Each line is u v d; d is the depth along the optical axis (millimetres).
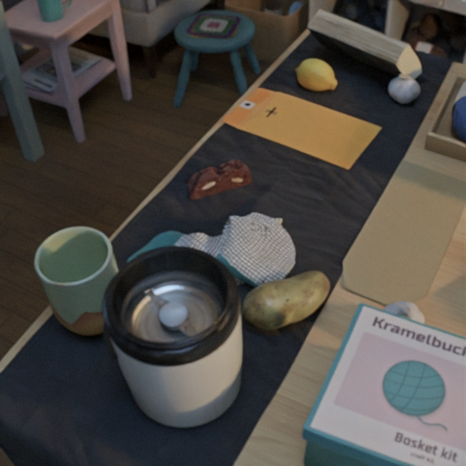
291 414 620
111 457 590
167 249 578
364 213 813
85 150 2190
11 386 649
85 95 2441
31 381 654
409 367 554
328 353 669
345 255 764
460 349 564
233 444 599
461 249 764
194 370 528
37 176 2104
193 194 837
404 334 580
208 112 2316
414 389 538
